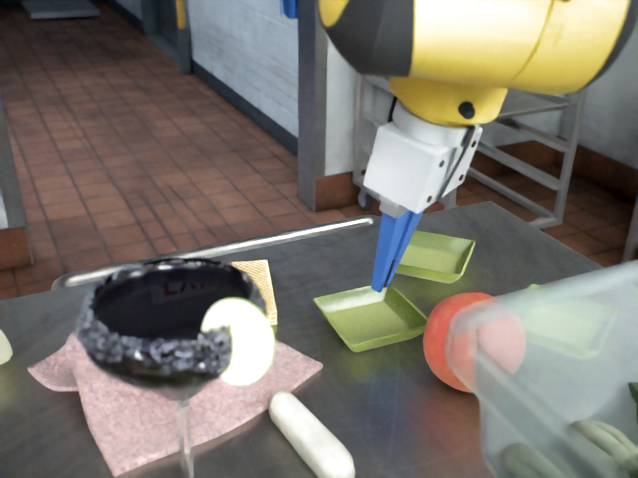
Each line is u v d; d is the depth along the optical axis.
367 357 0.652
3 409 0.584
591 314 0.707
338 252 0.828
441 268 0.789
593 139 3.323
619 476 0.513
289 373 0.620
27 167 3.400
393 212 0.584
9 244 2.531
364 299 0.720
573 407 0.599
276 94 3.712
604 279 0.787
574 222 3.006
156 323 0.390
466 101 0.519
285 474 0.526
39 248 2.704
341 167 3.023
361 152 2.954
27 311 0.708
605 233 2.920
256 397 0.591
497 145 3.365
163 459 0.537
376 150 0.565
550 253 0.838
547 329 0.689
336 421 0.576
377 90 2.946
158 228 2.872
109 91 4.541
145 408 0.578
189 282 0.429
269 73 3.744
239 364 0.373
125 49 5.540
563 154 3.496
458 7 0.383
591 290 0.766
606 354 0.666
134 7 6.173
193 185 3.265
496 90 0.524
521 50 0.404
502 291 0.760
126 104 4.315
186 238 2.801
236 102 4.282
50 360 0.629
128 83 4.716
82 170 3.387
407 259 0.806
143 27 5.976
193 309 0.403
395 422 0.577
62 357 0.631
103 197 3.124
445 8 0.381
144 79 4.814
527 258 0.826
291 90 3.529
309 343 0.669
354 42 0.398
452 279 0.756
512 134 3.378
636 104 3.082
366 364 0.642
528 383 0.625
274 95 3.739
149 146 3.696
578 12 0.397
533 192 3.277
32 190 3.169
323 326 0.694
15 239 2.533
